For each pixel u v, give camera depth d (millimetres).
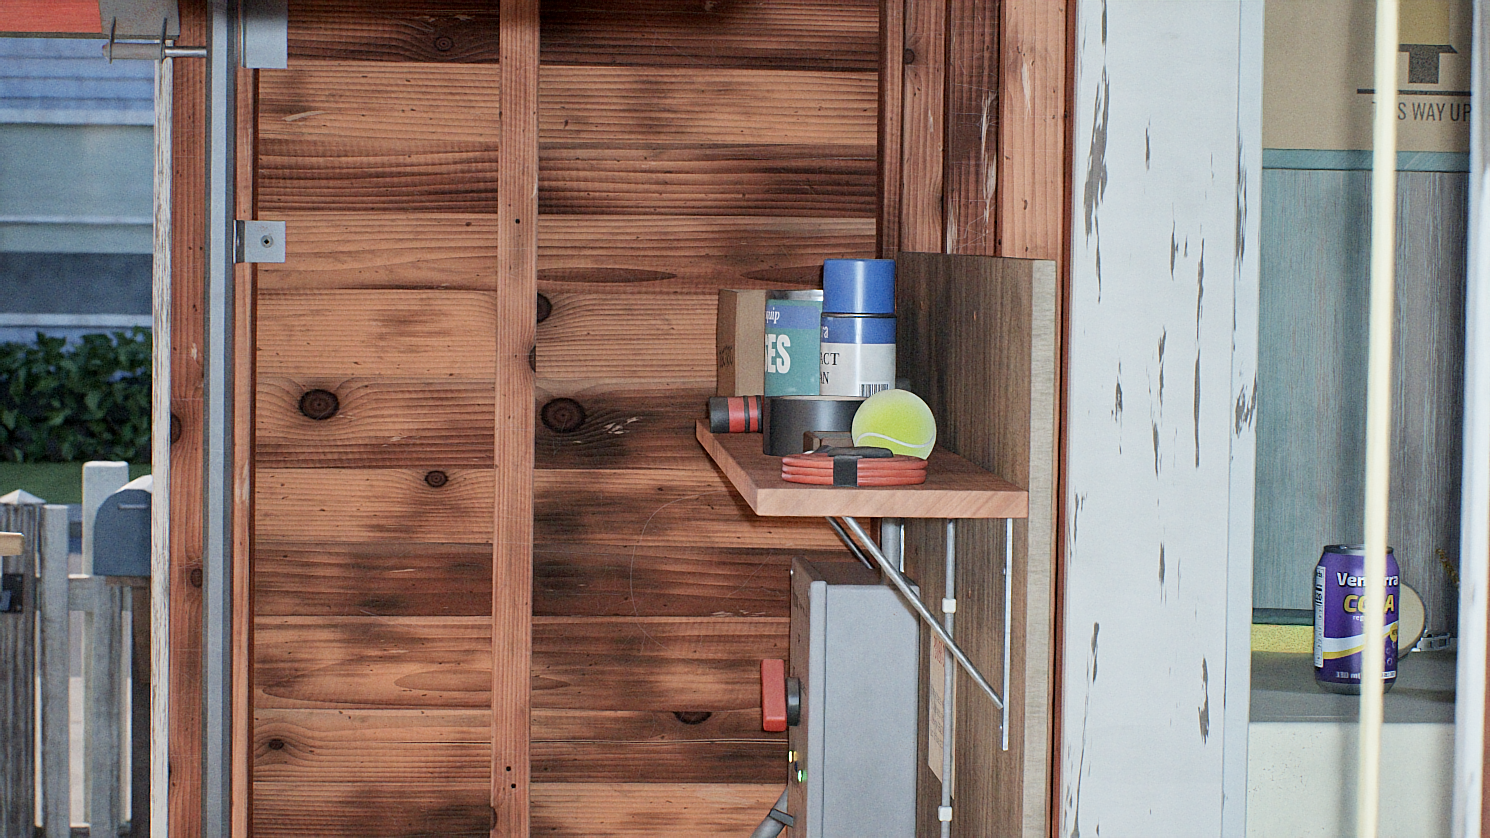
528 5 3747
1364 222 3262
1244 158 2538
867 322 3087
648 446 3873
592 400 3863
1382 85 1399
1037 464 2631
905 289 3520
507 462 3771
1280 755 2654
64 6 3647
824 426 2980
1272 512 3272
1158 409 2523
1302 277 3261
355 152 3833
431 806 3877
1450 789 2663
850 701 3349
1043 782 2644
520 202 3757
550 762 3884
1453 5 3307
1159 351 2521
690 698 3891
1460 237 3268
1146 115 2511
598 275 3859
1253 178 2539
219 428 3625
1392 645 2822
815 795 3348
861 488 2636
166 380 3738
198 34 3725
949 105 3343
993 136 3343
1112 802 2536
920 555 3357
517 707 3785
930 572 3272
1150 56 2509
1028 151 2938
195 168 3733
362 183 3838
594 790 3885
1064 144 2940
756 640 3888
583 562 3872
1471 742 1448
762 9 3852
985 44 3338
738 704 3895
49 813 8849
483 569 3866
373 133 3838
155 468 3742
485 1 3834
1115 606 2529
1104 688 2531
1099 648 2530
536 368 3861
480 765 3880
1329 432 3271
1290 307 3262
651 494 3873
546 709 3883
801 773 3402
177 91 3727
